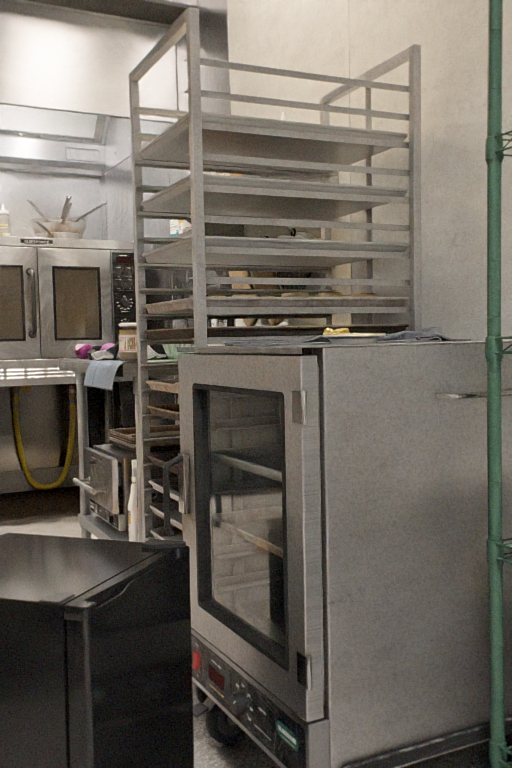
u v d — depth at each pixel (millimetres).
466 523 1569
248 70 2039
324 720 1442
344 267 2773
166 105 4070
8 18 3723
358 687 1470
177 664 1621
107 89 3936
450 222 2273
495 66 1447
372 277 2480
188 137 2144
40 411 5319
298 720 1458
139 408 2462
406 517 1503
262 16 3235
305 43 2945
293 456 1425
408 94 2420
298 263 2526
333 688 1445
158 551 1642
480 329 2182
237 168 2522
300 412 1393
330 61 2799
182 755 1645
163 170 4327
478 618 1592
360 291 2691
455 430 1547
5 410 5221
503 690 1519
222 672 1753
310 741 1428
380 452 1470
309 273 2860
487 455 1503
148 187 2405
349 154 2383
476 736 1586
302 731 1444
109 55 3933
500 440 1490
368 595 1471
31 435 5300
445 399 1533
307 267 2637
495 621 1506
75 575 1484
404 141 2446
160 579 1550
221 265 2505
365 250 2229
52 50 3814
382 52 2528
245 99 2039
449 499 1548
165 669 1572
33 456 5312
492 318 1474
